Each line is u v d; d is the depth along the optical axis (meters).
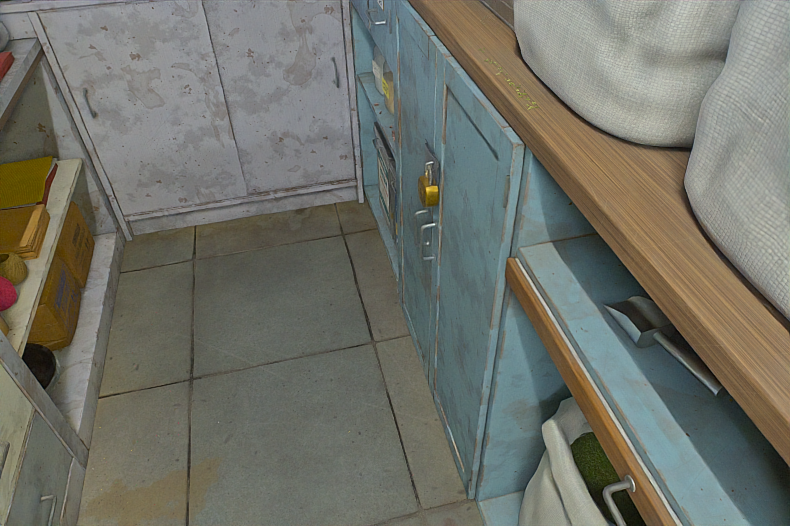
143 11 1.721
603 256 0.788
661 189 0.571
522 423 1.132
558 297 0.731
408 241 1.519
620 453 0.587
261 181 2.208
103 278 1.941
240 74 1.924
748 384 0.405
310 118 2.087
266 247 2.175
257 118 2.039
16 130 1.813
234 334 1.846
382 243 2.168
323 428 1.581
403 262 1.646
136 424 1.605
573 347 0.687
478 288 0.980
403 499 1.425
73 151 1.899
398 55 1.244
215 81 1.906
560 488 0.905
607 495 0.565
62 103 1.807
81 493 1.453
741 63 0.460
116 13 1.707
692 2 0.529
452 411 1.358
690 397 0.615
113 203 2.099
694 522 0.517
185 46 1.813
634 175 0.590
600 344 0.672
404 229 1.544
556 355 0.701
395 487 1.449
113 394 1.689
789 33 0.418
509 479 1.280
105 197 2.064
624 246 0.527
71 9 1.669
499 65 0.803
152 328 1.874
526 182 0.737
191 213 2.238
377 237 2.195
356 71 1.970
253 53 1.890
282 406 1.637
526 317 0.915
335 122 2.121
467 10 0.975
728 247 0.470
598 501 0.994
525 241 0.803
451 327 1.220
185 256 2.141
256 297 1.969
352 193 2.357
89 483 1.478
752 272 0.446
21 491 1.186
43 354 1.606
